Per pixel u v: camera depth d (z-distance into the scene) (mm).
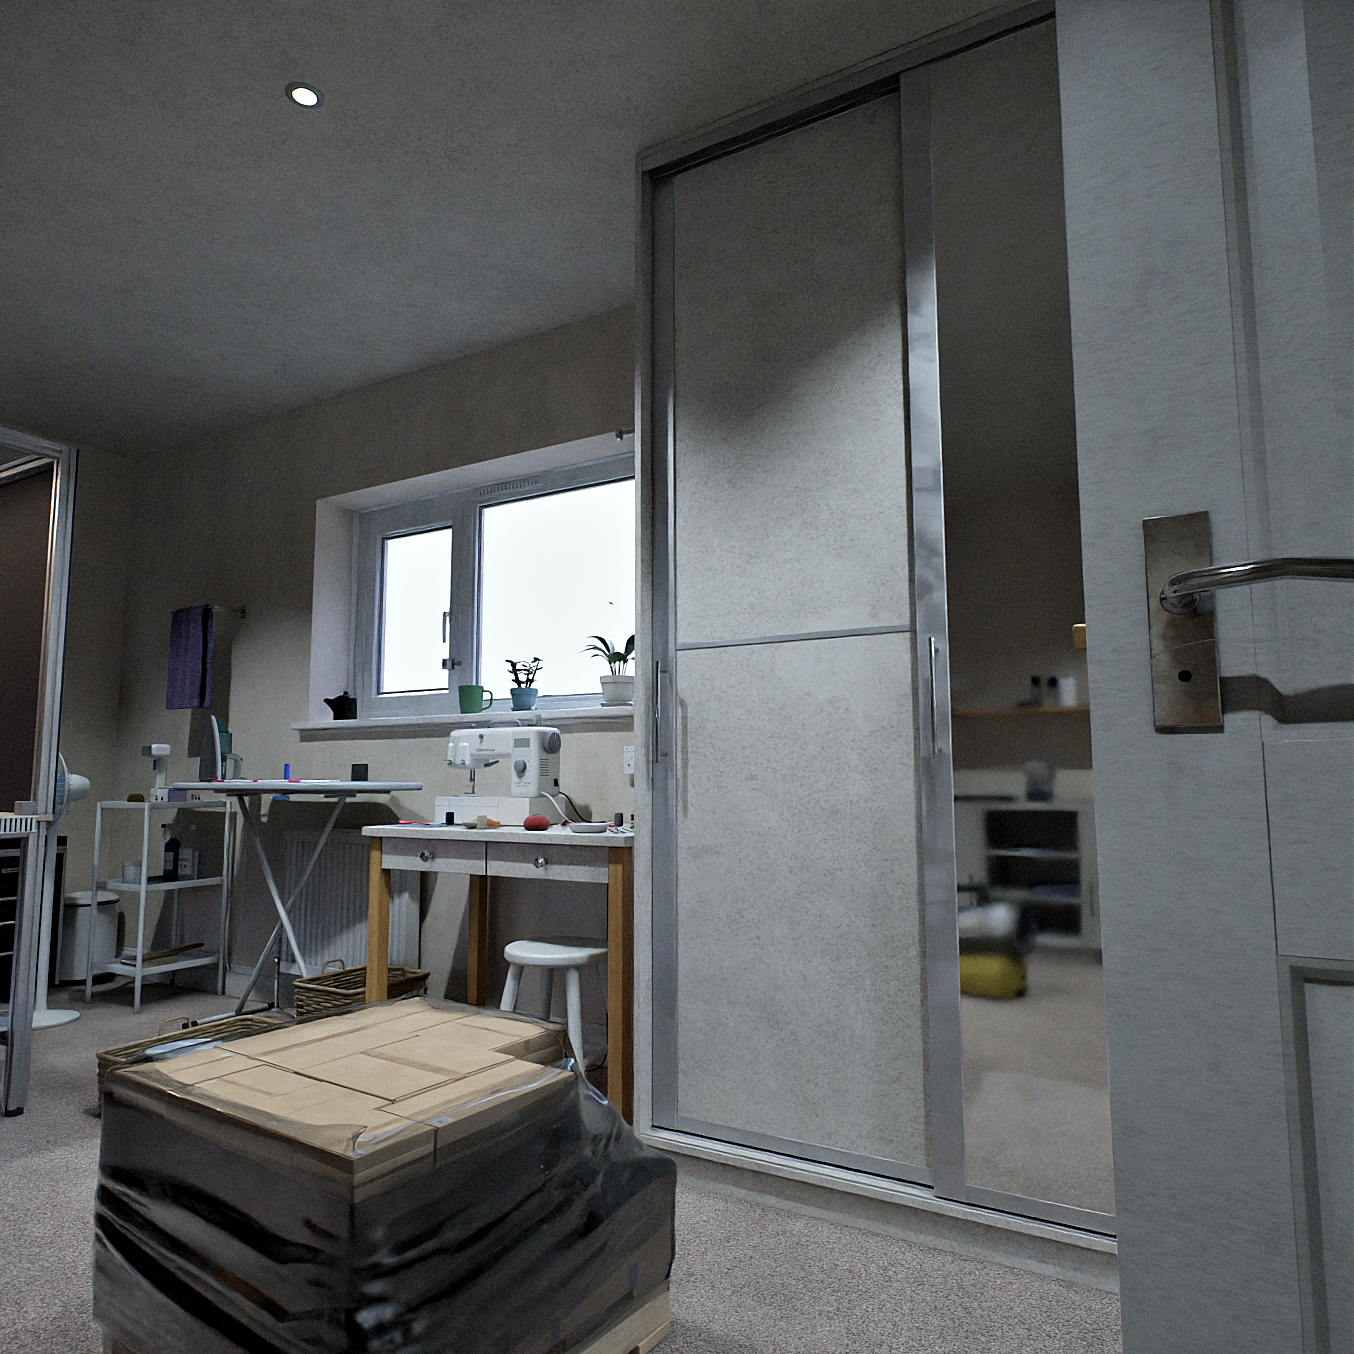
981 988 1782
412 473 3607
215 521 4236
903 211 2047
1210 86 672
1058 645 1767
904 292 2029
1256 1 671
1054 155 1853
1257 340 652
